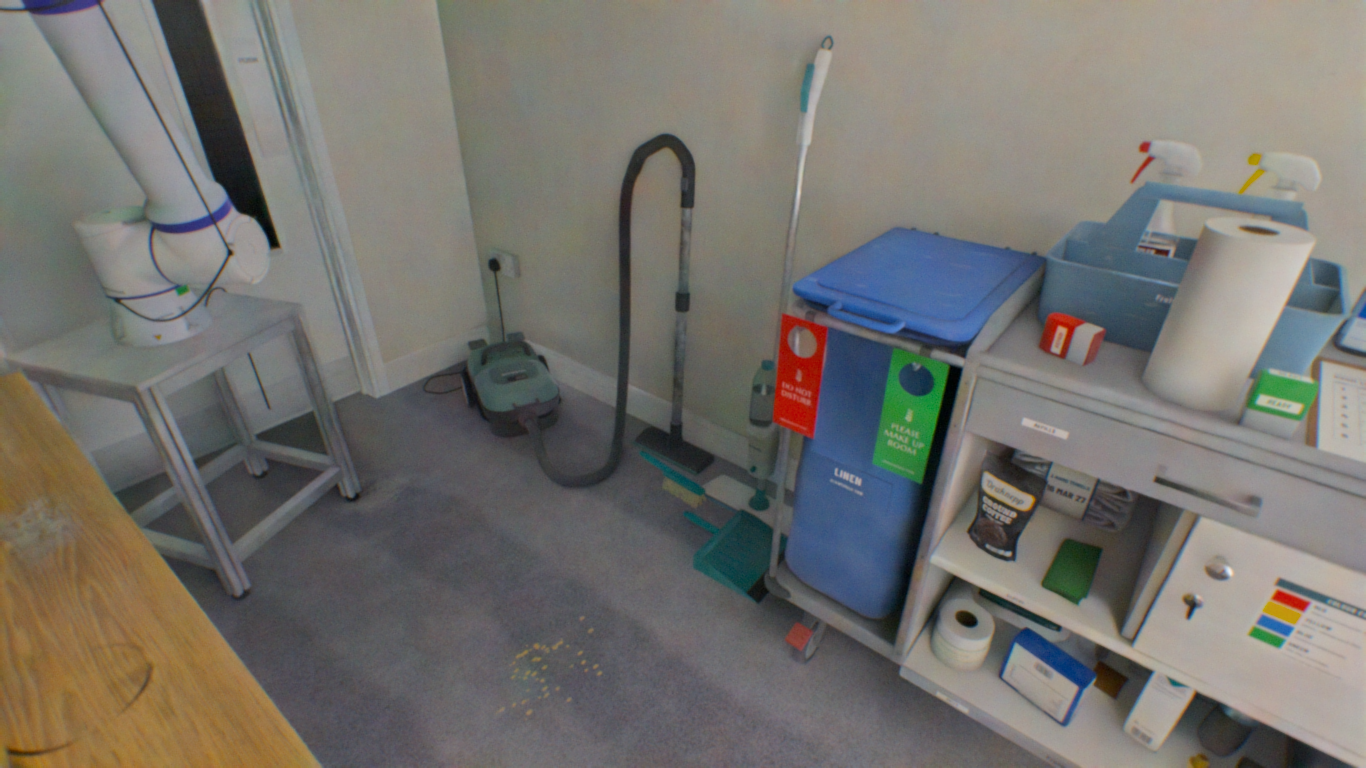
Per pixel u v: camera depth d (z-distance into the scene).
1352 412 0.885
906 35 1.420
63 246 1.837
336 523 2.016
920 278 1.192
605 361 2.534
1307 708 0.904
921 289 1.148
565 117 2.155
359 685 1.547
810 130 1.555
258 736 0.609
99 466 2.067
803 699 1.521
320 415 1.940
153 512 1.867
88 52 1.189
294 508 1.875
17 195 1.735
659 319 2.253
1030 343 1.066
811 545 1.442
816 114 1.616
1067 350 1.007
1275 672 0.912
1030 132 1.346
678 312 2.074
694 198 1.922
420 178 2.496
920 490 1.236
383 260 2.488
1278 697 0.922
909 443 1.114
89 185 1.838
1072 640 1.417
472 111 2.443
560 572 1.850
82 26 1.165
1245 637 0.918
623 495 2.134
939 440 1.230
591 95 2.048
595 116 2.072
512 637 1.663
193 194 1.419
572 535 1.976
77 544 0.818
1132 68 1.205
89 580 0.768
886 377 1.195
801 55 1.581
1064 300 1.078
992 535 1.176
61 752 0.595
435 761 1.395
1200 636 0.957
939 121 1.446
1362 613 0.820
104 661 0.676
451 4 2.285
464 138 2.538
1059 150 1.327
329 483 1.986
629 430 2.450
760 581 1.817
